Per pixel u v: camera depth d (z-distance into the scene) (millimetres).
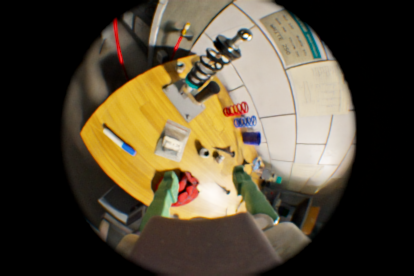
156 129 228
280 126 341
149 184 203
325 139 147
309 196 335
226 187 399
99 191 351
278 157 479
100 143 116
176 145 246
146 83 198
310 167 280
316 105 138
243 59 243
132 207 214
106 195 157
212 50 107
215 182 352
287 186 593
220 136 371
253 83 300
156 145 227
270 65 194
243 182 79
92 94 333
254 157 574
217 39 69
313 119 177
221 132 375
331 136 110
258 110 381
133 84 173
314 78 92
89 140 87
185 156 280
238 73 313
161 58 411
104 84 443
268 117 366
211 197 342
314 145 216
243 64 261
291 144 342
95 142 103
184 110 271
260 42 146
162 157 236
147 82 200
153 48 413
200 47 287
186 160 282
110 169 131
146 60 768
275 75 209
